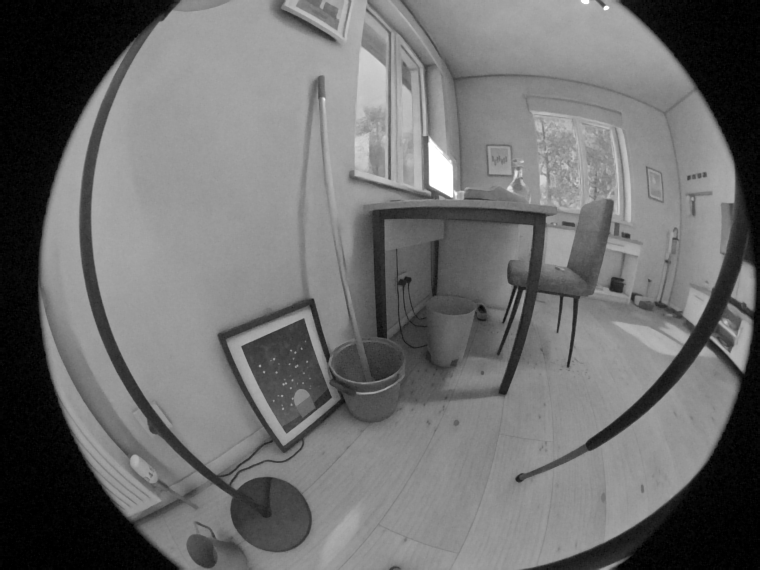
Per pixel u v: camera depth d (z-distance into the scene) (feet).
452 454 1.561
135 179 0.412
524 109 5.365
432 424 1.979
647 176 3.125
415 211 2.315
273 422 1.461
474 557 0.448
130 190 0.402
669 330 2.198
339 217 2.325
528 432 1.621
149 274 0.669
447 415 2.092
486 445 1.598
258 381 1.441
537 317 4.427
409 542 0.681
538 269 1.785
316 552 0.491
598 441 0.436
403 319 4.312
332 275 2.375
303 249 1.945
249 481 0.953
